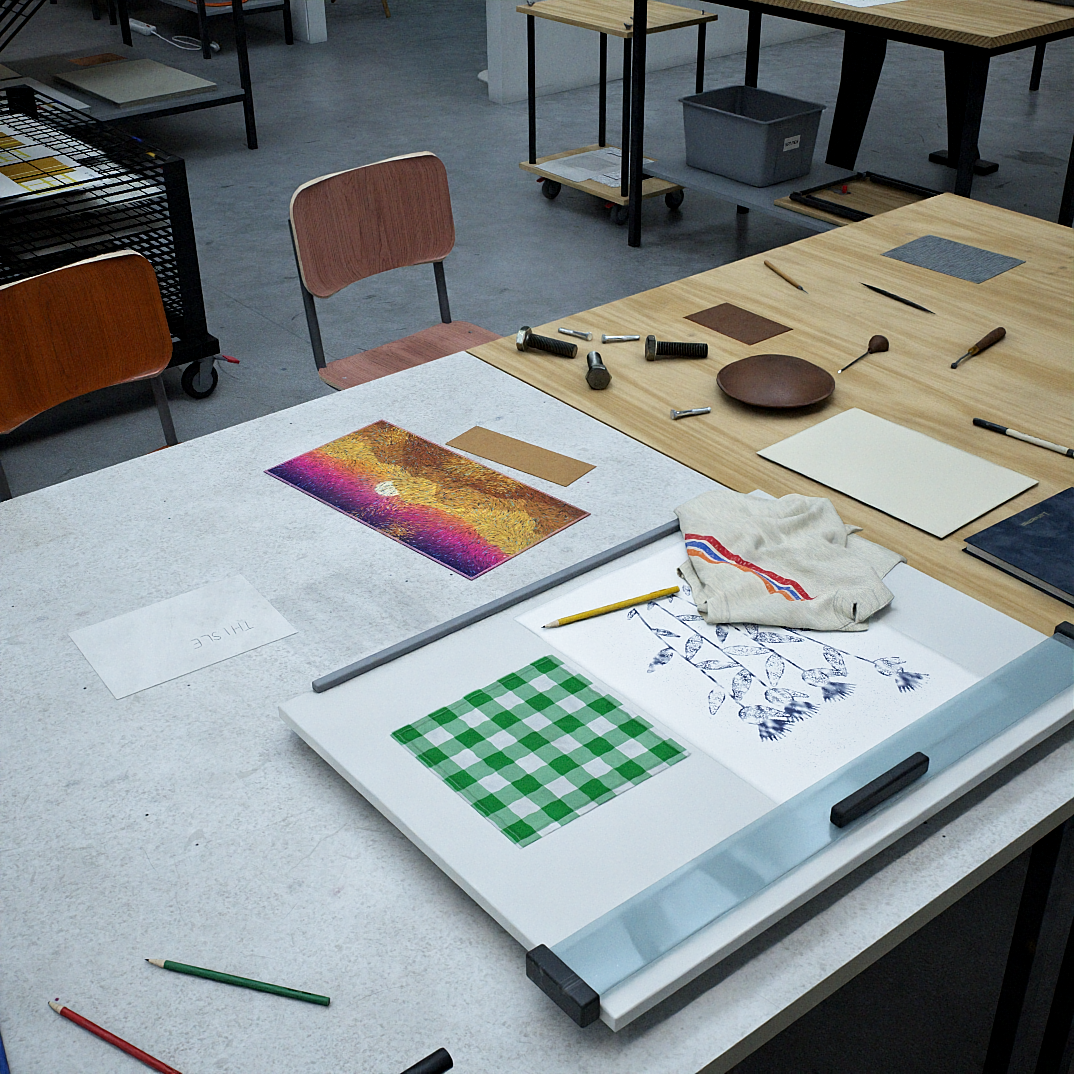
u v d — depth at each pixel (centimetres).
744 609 153.1
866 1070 199.0
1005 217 276.5
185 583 170.2
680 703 142.4
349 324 427.0
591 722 139.9
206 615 164.2
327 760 137.6
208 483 191.0
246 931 123.2
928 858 129.5
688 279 251.3
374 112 629.0
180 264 368.8
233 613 164.5
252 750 143.8
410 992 117.3
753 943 121.2
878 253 260.9
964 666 146.9
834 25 385.8
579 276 457.6
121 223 370.9
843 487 186.6
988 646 149.8
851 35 483.4
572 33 645.8
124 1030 114.4
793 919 123.5
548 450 197.3
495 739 137.9
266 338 419.0
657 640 151.5
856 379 215.5
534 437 200.9
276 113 629.9
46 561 174.9
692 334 230.8
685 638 151.8
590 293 445.1
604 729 139.0
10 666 156.5
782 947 120.8
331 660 156.6
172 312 372.9
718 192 444.9
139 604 166.5
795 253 261.5
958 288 245.9
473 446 198.6
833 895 125.8
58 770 141.6
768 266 255.4
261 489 189.4
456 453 196.8
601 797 130.5
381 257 295.1
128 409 380.2
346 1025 114.5
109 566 173.7
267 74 690.5
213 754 143.3
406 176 293.8
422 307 437.5
